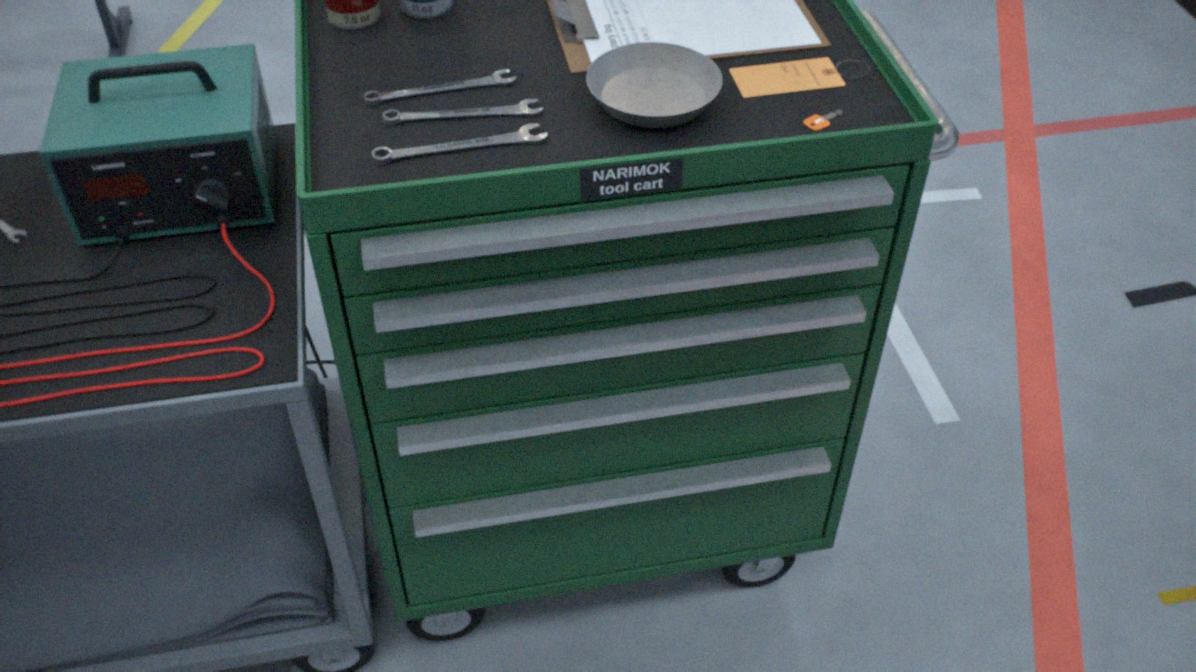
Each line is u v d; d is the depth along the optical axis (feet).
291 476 5.657
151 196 4.528
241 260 4.571
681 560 5.664
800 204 4.004
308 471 4.480
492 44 4.491
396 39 4.516
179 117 4.476
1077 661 5.947
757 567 6.063
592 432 4.820
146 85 4.638
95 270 4.571
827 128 4.088
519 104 4.159
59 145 4.341
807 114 4.151
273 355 4.236
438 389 4.453
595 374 4.571
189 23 10.550
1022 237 8.393
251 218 4.696
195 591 5.377
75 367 4.190
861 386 4.952
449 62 4.396
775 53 4.449
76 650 5.210
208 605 5.307
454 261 4.016
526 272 4.119
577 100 4.212
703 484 5.054
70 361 4.211
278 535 5.366
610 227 3.910
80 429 4.083
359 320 4.122
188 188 4.536
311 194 3.707
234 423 6.037
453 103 4.195
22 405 4.056
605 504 5.011
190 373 4.170
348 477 6.015
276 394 4.153
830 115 4.135
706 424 4.933
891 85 4.299
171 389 4.113
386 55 4.430
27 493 5.847
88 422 4.066
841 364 4.809
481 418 4.590
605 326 4.391
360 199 3.744
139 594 5.401
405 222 3.850
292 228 4.761
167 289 4.492
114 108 4.520
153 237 4.718
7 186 4.960
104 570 5.507
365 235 3.859
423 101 4.204
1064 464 6.879
